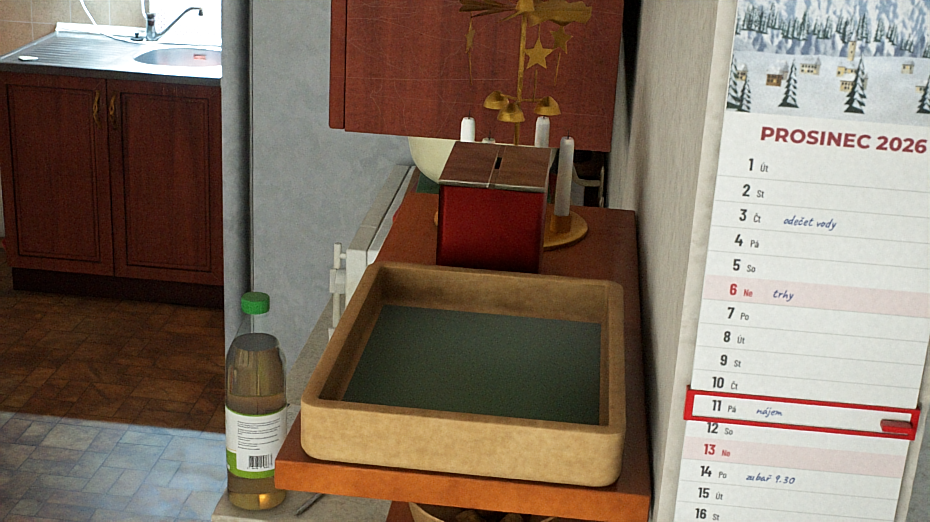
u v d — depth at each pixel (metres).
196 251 4.491
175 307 4.584
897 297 0.583
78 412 3.807
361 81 1.445
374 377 0.766
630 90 1.545
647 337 0.842
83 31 4.819
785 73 0.555
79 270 4.557
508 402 0.744
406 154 2.325
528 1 0.995
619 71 2.138
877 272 0.580
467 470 0.673
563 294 0.860
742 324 0.595
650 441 0.735
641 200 1.069
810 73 0.554
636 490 0.672
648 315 0.851
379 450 0.674
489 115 1.443
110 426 3.738
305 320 2.458
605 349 0.812
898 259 0.577
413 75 1.437
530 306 0.865
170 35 4.784
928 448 0.799
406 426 0.667
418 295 0.871
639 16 1.452
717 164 0.578
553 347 0.820
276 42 2.280
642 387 0.788
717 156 0.577
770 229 0.579
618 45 1.402
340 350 0.737
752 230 0.580
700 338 0.600
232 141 2.351
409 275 0.867
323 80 2.294
